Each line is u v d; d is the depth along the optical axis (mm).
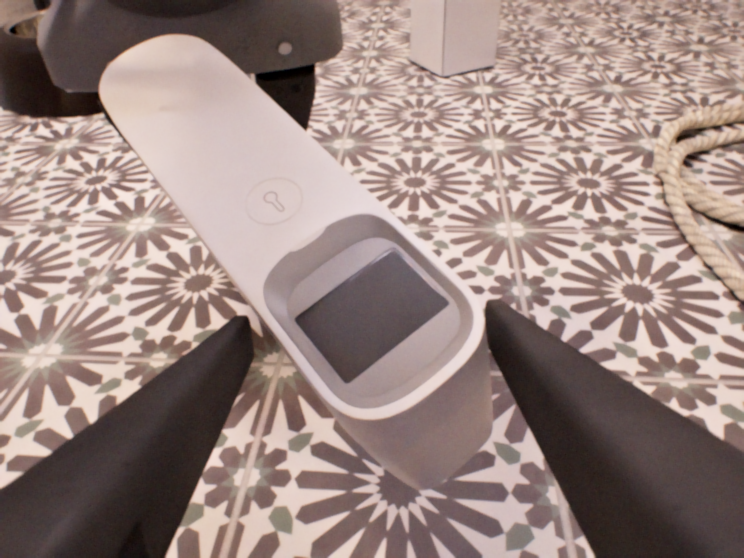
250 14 206
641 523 55
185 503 81
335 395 105
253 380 288
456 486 237
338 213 126
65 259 380
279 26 214
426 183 442
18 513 57
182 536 225
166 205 432
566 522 222
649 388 273
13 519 56
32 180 474
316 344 112
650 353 291
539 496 232
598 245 368
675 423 66
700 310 315
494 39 629
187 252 381
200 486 242
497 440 254
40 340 318
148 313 333
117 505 61
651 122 514
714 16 777
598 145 482
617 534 60
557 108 549
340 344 111
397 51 714
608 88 584
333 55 235
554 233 381
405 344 110
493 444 252
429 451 118
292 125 142
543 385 85
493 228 388
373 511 229
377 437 108
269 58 225
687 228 363
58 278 364
